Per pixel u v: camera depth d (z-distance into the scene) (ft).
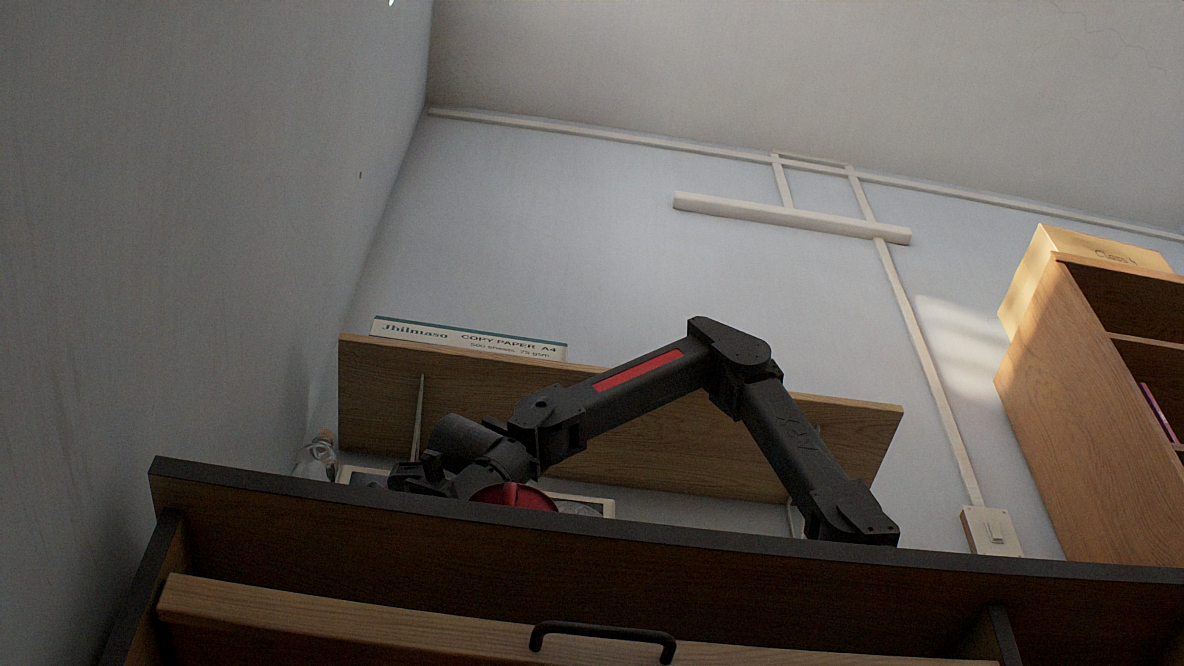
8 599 2.000
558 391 3.814
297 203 4.477
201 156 3.026
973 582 2.777
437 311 6.452
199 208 3.086
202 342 3.315
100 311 2.396
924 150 8.985
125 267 2.528
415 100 8.179
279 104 3.881
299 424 5.200
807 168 8.844
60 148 2.033
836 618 2.877
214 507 2.675
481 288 6.721
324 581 2.841
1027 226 8.748
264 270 4.047
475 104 8.883
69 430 2.280
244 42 3.271
